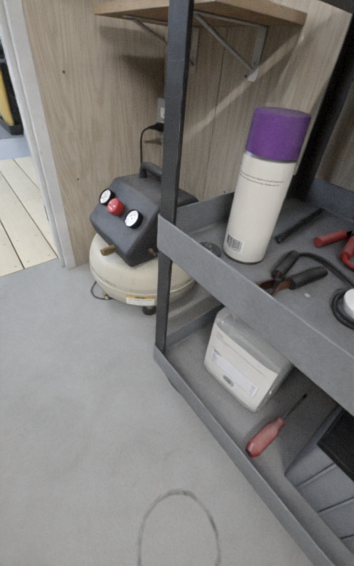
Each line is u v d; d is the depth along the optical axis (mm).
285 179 317
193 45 714
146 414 647
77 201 909
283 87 575
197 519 505
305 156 546
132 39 741
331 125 502
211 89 725
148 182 795
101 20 674
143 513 506
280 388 585
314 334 239
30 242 1167
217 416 530
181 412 656
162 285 457
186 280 809
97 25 675
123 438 603
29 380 690
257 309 286
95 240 850
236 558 468
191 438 613
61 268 1045
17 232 1221
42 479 535
